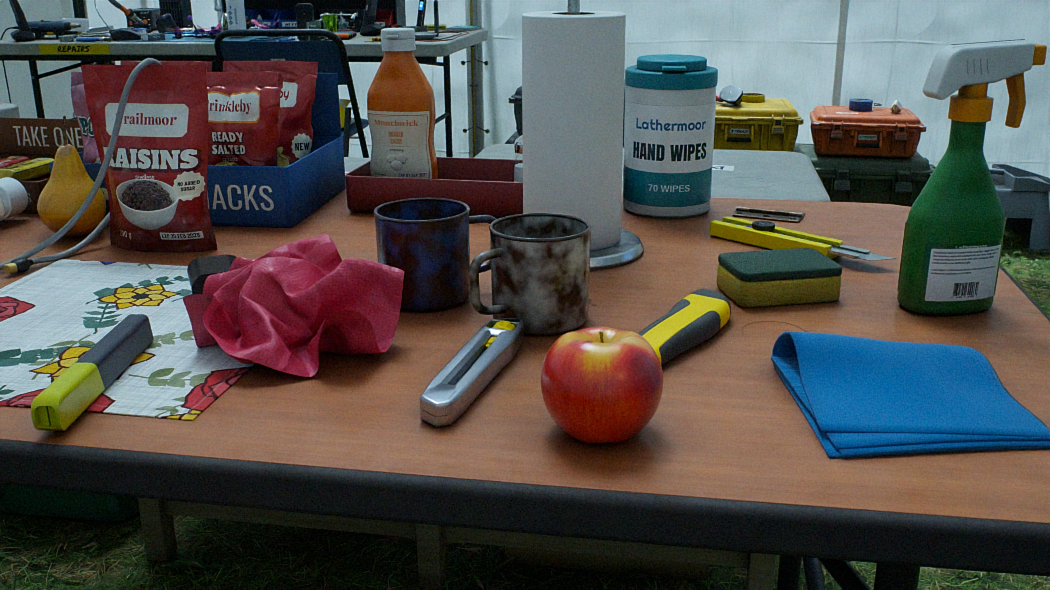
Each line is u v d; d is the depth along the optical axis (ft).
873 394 2.177
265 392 2.288
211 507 5.695
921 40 12.735
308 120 4.010
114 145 3.196
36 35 12.366
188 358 2.472
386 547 5.961
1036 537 1.726
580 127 3.067
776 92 13.252
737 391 2.277
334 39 10.315
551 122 3.079
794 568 4.158
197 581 5.566
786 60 13.101
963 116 2.593
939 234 2.651
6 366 2.428
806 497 1.831
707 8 13.055
